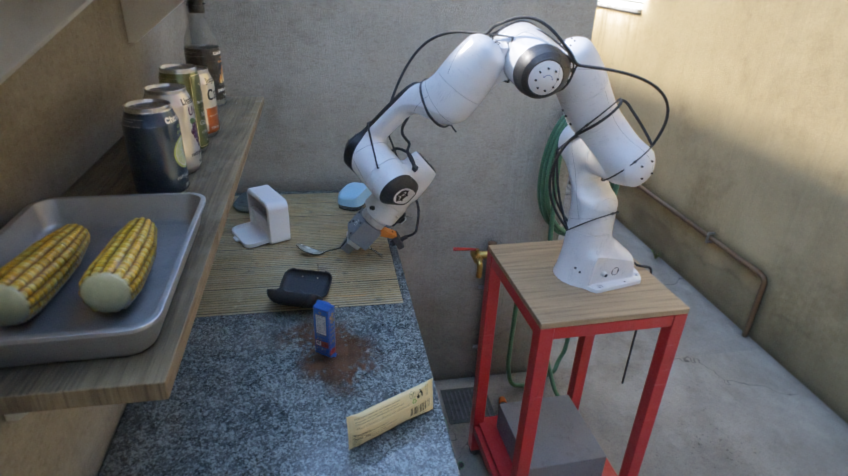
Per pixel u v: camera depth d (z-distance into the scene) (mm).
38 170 672
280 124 1661
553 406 1794
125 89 986
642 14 3335
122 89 971
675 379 2313
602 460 1625
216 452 832
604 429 2048
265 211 1521
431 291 2041
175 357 455
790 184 2333
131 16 992
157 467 803
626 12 3507
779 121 2374
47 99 703
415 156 1262
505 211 1943
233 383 964
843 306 2119
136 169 695
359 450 846
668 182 3162
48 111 704
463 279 2043
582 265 1371
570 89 1128
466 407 2115
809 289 2265
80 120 796
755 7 2474
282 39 1554
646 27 3301
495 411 2107
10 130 616
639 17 3368
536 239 2021
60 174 728
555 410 1778
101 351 435
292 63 1588
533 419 1384
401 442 863
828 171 2154
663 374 1416
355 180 1787
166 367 439
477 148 1814
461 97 1080
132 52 1032
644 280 1435
